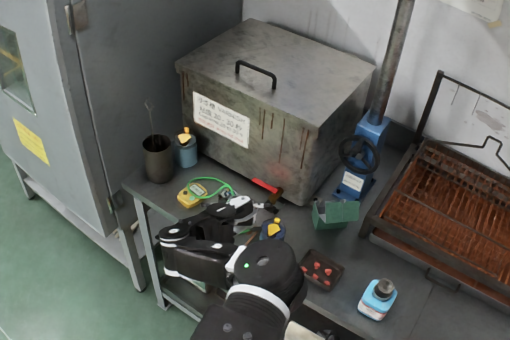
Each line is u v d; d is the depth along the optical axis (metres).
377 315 1.048
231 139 1.308
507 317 1.073
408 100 1.420
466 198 1.262
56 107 1.155
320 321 1.744
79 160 1.259
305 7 1.442
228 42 1.340
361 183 1.298
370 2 1.296
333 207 1.158
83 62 1.082
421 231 1.170
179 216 1.269
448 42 1.219
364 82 1.269
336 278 1.153
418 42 1.280
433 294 1.130
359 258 1.206
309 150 1.152
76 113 1.147
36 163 1.542
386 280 1.039
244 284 0.674
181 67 1.242
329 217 1.163
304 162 1.187
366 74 1.266
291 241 1.234
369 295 1.048
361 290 1.134
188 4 1.328
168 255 0.826
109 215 1.479
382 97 1.120
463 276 1.168
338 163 1.434
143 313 1.875
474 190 1.293
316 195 1.361
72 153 1.263
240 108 1.210
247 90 1.167
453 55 1.233
